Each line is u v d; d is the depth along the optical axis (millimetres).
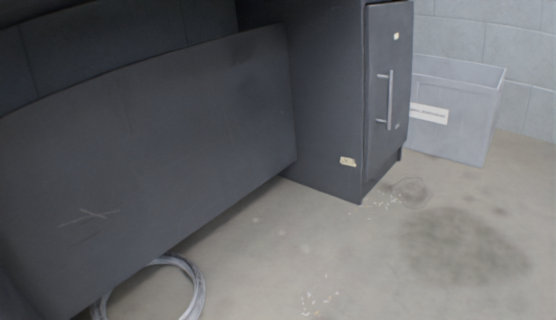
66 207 539
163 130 671
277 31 849
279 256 858
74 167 535
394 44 854
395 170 1160
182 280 805
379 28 759
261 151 941
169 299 752
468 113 1050
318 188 1092
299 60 894
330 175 1027
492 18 1171
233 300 742
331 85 865
